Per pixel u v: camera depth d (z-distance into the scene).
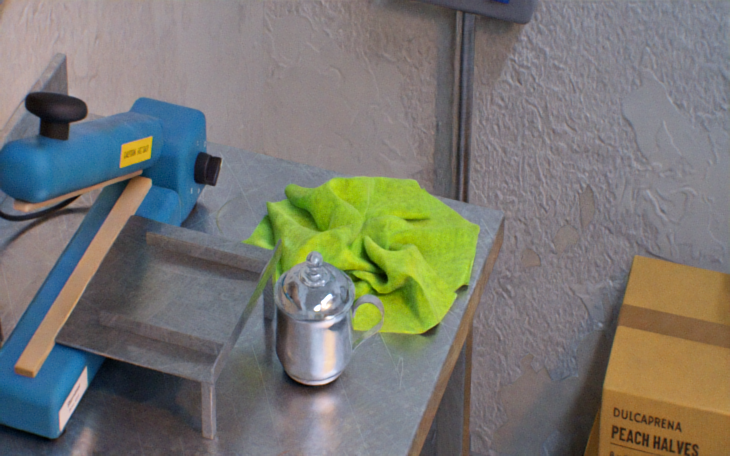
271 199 2.668
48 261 2.570
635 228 3.496
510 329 3.652
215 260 2.458
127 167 2.445
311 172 2.711
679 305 3.341
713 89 3.352
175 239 2.465
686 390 3.194
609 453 3.242
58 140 2.292
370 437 2.352
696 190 3.432
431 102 3.527
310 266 2.370
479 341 3.682
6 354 2.349
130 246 2.479
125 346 2.348
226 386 2.410
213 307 2.400
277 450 2.334
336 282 2.380
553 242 3.556
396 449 2.338
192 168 2.601
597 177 3.481
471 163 3.548
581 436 3.691
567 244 3.549
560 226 3.540
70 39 2.827
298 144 3.643
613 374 3.219
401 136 3.571
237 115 3.515
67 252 2.484
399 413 2.381
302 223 2.619
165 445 2.337
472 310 2.550
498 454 3.762
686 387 3.199
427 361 2.447
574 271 3.565
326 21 3.531
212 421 2.336
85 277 2.436
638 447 3.220
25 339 2.368
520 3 3.300
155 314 2.390
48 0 2.742
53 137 2.294
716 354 3.256
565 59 3.416
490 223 2.639
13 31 2.655
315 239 2.527
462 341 2.521
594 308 3.581
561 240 3.550
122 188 2.576
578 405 3.667
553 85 3.441
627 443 3.224
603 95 3.419
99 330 2.368
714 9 3.298
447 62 3.488
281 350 2.394
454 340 2.480
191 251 2.464
